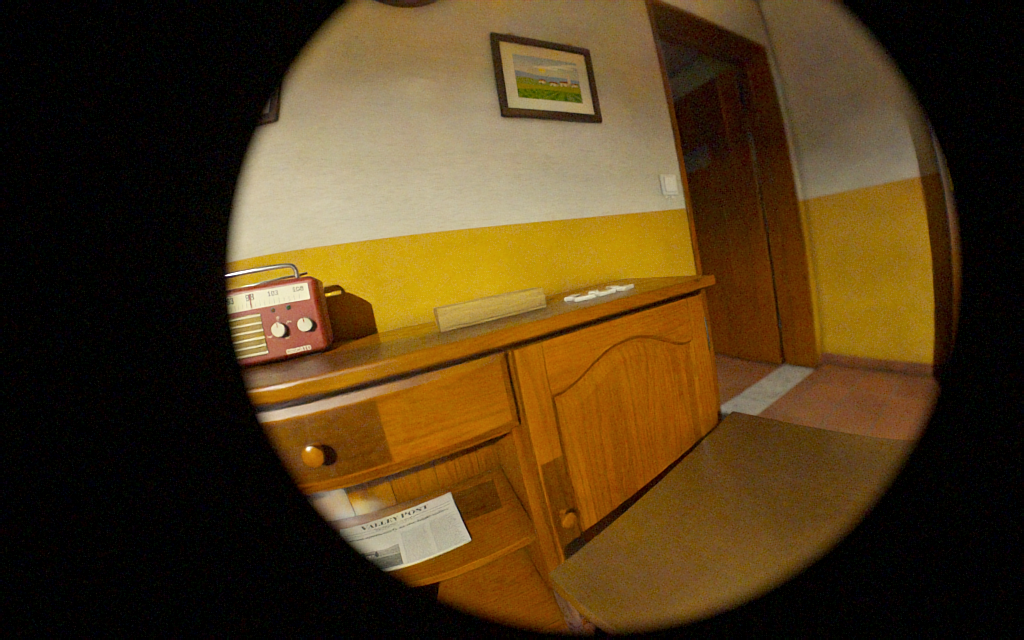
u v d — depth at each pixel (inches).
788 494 19.65
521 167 37.87
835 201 67.34
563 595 15.98
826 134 66.06
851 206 64.62
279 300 19.65
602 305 24.23
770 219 77.14
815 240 72.77
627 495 25.46
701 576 15.11
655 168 48.82
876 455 20.33
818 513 17.18
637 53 48.40
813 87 65.97
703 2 58.79
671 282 30.16
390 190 30.63
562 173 40.63
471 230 34.60
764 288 79.72
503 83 36.35
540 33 39.89
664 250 48.89
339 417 15.93
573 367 23.53
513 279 36.71
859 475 19.07
